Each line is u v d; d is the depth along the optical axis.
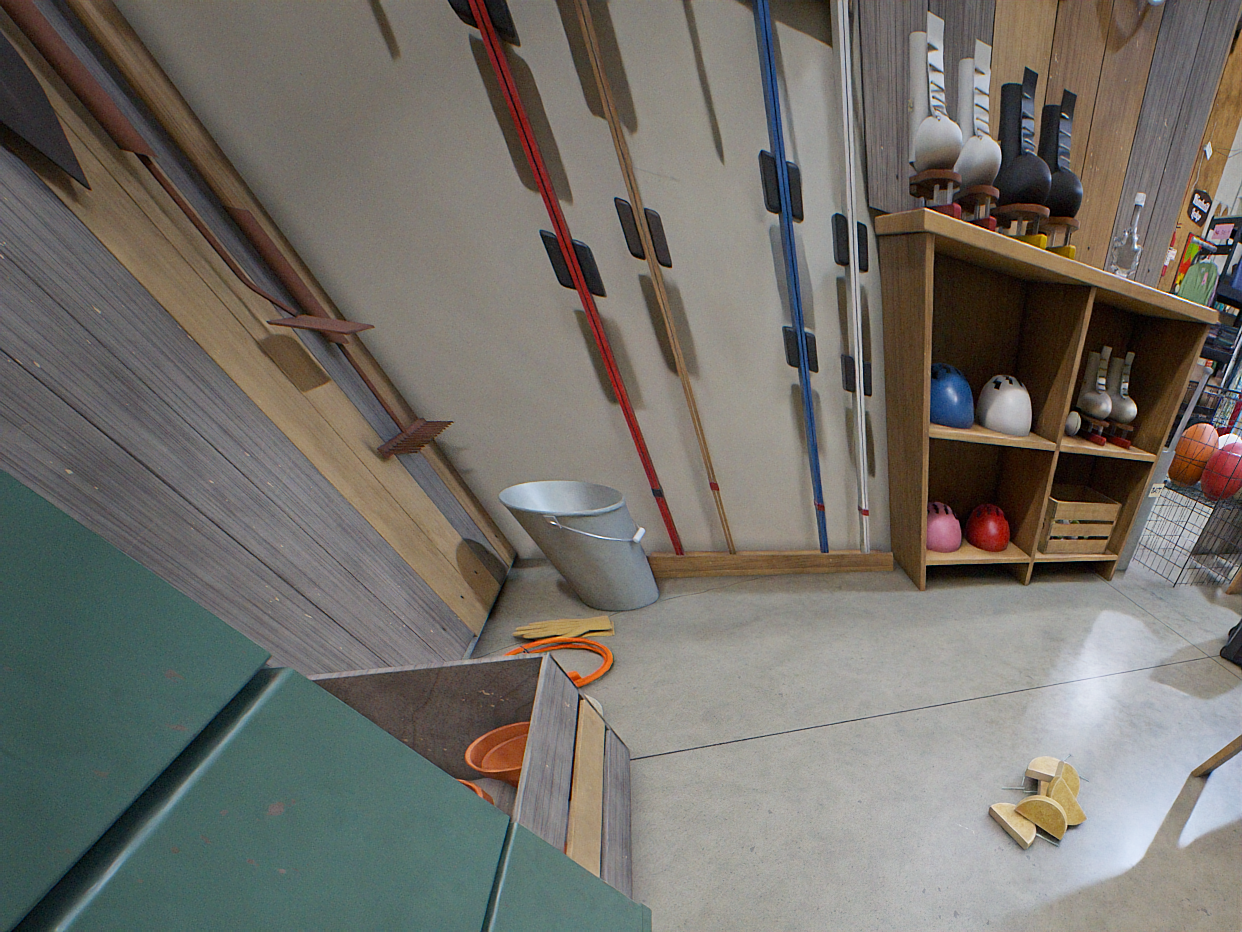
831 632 1.318
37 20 0.518
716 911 0.688
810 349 1.173
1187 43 1.115
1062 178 1.030
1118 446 1.628
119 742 0.169
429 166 0.833
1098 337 1.538
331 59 0.734
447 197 0.863
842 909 0.724
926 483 1.336
